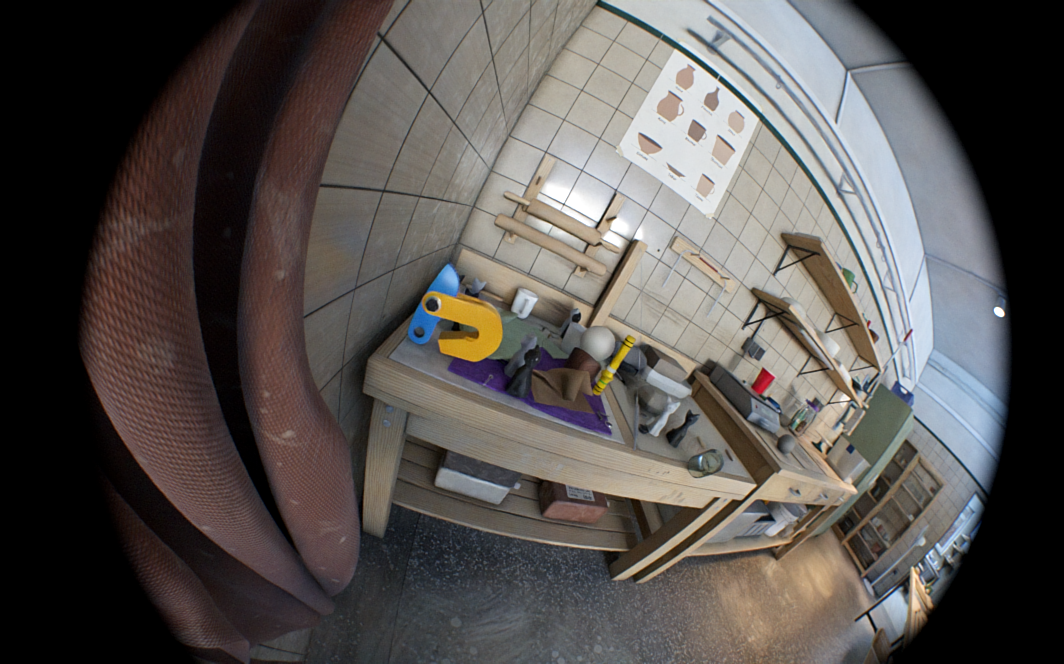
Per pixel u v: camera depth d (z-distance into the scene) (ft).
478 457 2.106
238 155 0.192
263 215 0.208
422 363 1.781
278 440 0.328
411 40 0.512
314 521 0.430
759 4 1.413
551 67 2.429
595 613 2.851
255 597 0.376
